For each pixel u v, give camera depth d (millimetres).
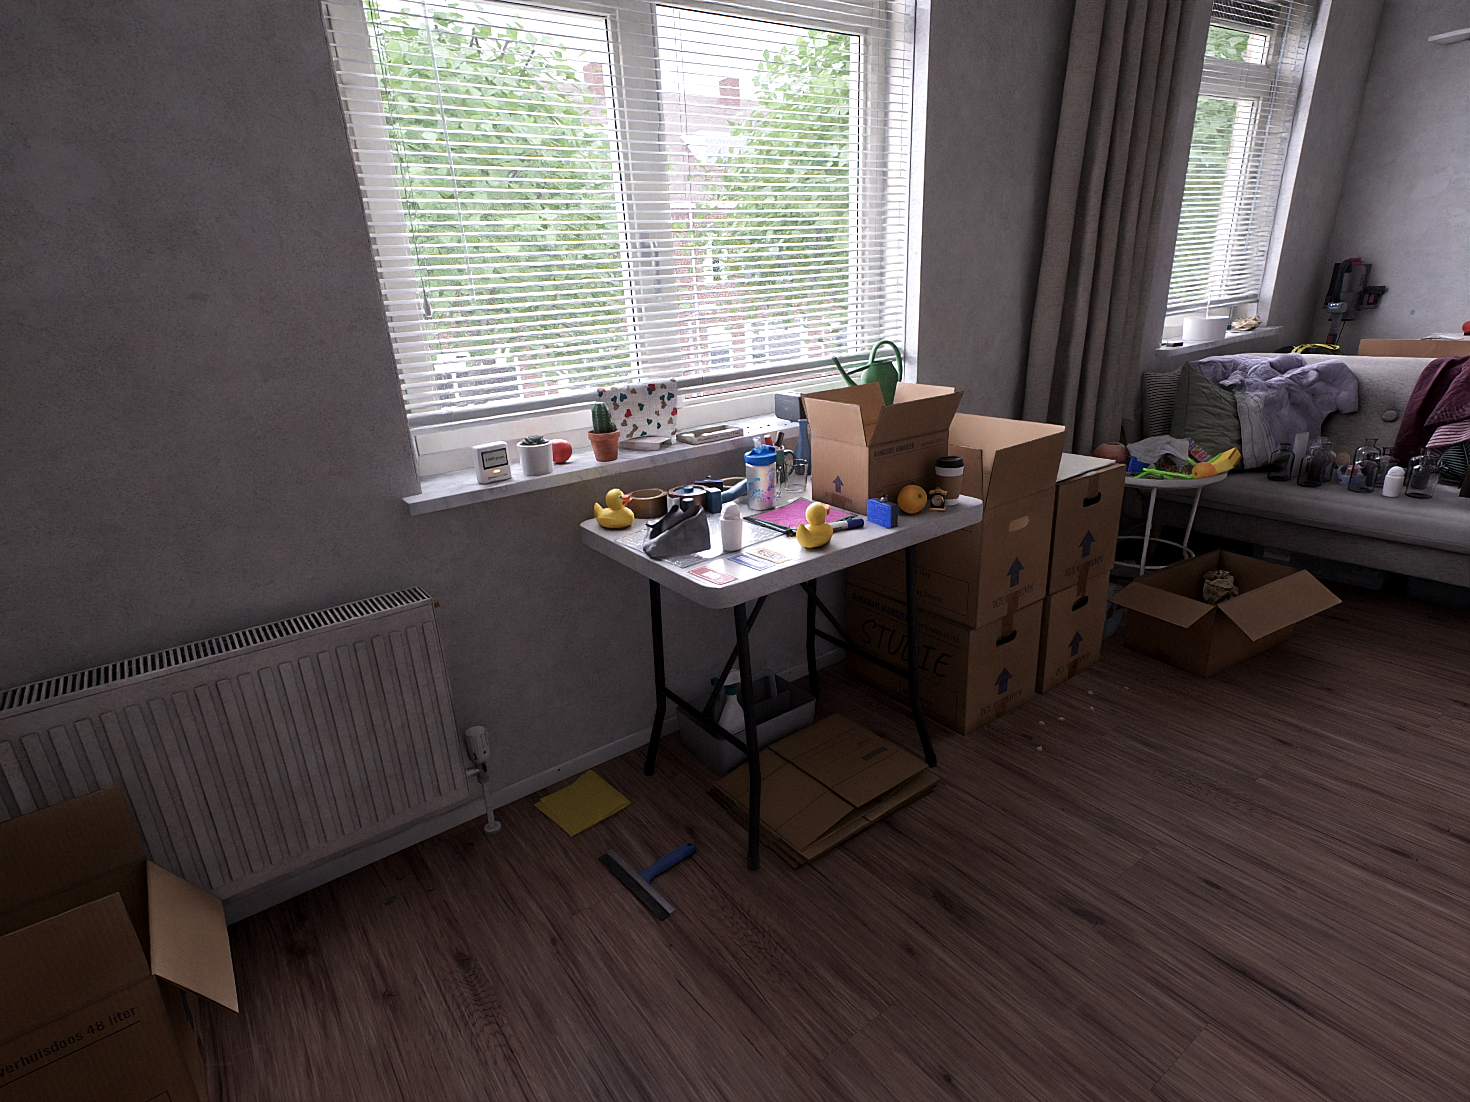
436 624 1682
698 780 2094
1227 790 1956
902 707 2382
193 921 1380
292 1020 1485
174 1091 1247
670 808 1991
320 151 1470
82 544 1411
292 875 1775
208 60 1351
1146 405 3198
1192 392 3033
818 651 2616
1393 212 3892
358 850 1845
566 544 1965
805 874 1753
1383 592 2976
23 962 1081
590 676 2107
